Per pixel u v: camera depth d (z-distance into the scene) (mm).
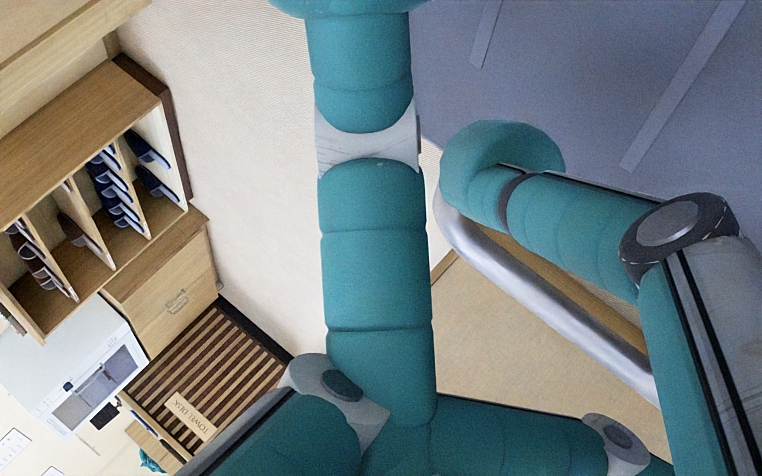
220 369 4060
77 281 3158
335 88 93
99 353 3347
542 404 1694
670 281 78
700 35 154
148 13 2395
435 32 211
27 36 2057
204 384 4014
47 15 2098
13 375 3205
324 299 100
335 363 98
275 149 2469
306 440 80
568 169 214
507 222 133
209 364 4080
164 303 3593
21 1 2116
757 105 156
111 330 3345
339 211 96
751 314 66
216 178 3031
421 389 97
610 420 124
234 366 4088
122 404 4324
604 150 199
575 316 291
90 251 3227
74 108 2626
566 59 186
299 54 1965
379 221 95
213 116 2621
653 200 98
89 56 2657
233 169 2839
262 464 74
